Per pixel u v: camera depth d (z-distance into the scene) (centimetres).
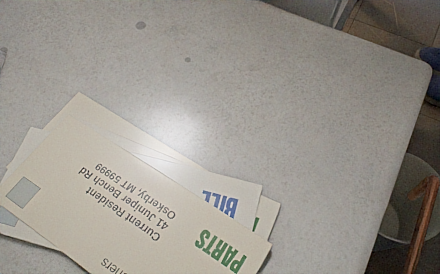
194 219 36.0
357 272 35.1
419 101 43.0
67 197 36.9
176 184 37.5
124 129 40.9
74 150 39.1
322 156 39.8
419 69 44.5
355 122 41.6
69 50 45.7
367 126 41.3
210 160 39.6
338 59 45.1
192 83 43.8
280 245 36.0
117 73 44.3
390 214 123.7
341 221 36.9
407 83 43.7
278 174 39.0
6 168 39.3
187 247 34.9
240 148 40.2
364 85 43.6
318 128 41.2
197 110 42.2
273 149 40.2
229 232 35.5
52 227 35.7
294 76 44.1
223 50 45.8
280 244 36.0
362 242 36.1
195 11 48.4
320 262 35.3
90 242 35.1
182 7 48.7
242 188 37.6
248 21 47.7
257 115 42.0
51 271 35.0
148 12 48.3
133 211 36.3
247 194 37.3
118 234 35.4
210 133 41.0
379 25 157.7
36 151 39.0
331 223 36.9
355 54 45.4
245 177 38.8
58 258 35.5
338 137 40.8
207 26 47.3
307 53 45.5
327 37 46.6
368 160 39.7
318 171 39.1
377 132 41.0
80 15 48.1
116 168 38.2
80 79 44.0
